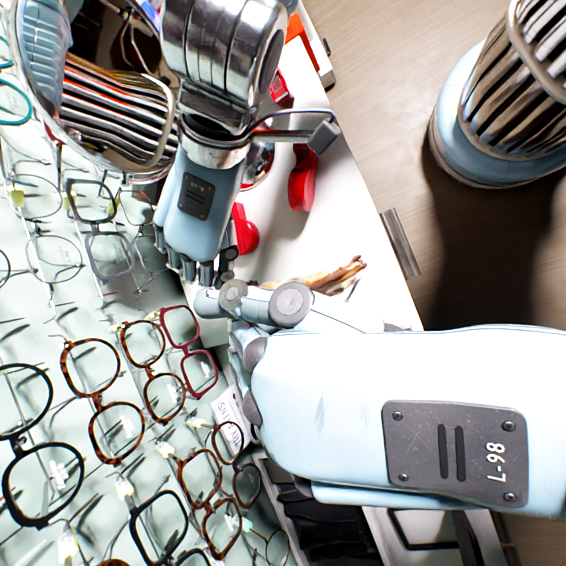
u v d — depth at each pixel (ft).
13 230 1.110
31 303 1.083
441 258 3.504
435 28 3.144
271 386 0.345
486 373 0.250
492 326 0.292
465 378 0.258
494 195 3.179
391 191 3.622
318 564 1.796
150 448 1.303
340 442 0.312
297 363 0.333
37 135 1.339
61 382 1.079
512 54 1.627
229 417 1.567
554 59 1.445
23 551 0.801
